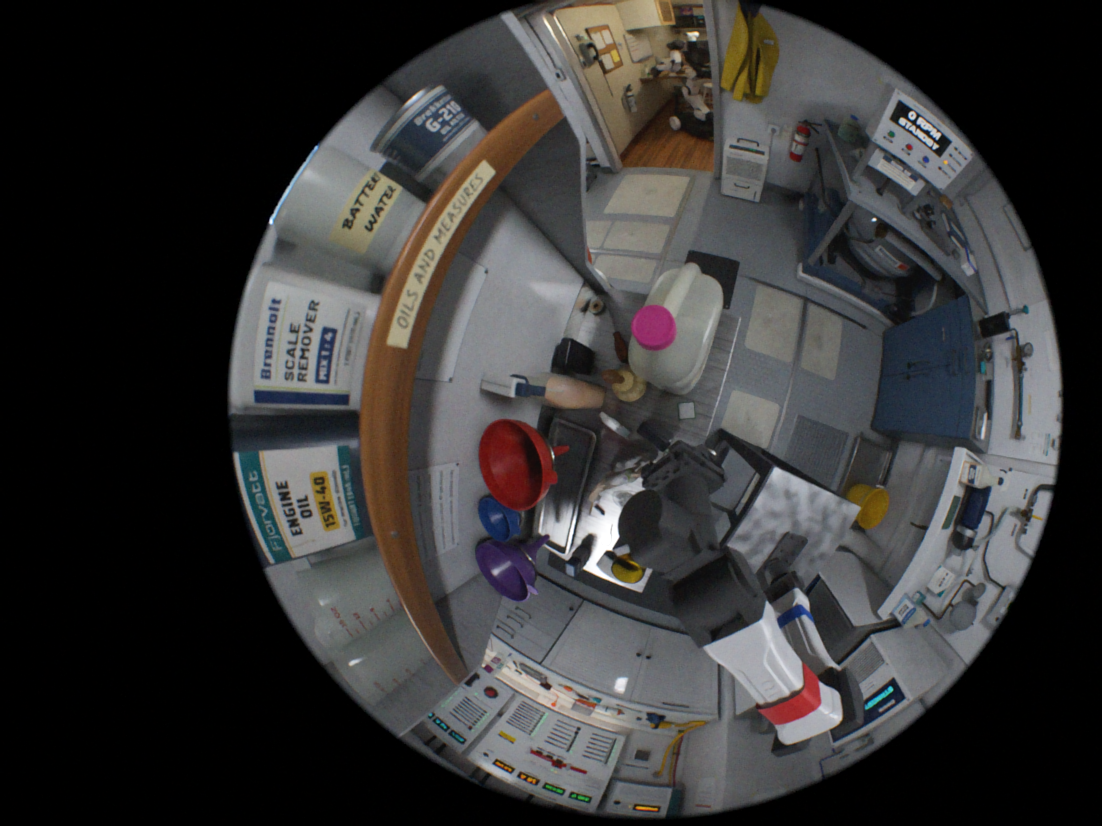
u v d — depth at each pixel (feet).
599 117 2.973
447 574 0.864
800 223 4.116
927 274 2.059
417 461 0.705
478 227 0.643
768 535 1.397
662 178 4.878
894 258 2.212
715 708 1.847
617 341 1.653
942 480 1.727
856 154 1.190
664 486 0.977
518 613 3.604
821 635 1.726
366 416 0.217
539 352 1.421
